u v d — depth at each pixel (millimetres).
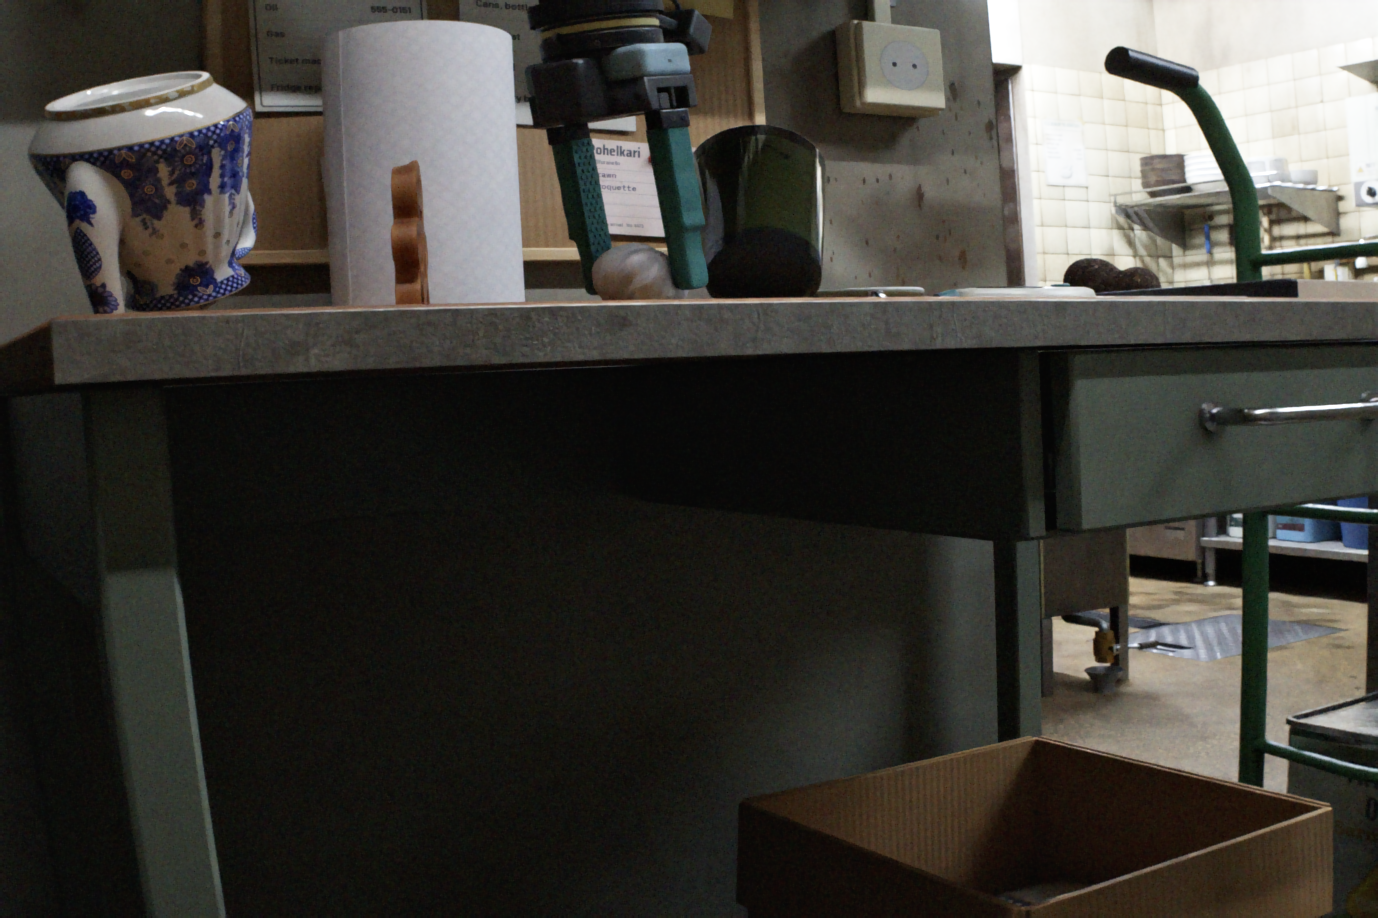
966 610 1344
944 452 789
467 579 1106
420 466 1030
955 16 1306
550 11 735
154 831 534
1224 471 785
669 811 1202
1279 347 805
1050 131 4569
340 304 938
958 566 1336
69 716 906
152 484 529
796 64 1225
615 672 1171
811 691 1264
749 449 953
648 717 1188
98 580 523
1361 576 4126
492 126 932
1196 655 3171
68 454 626
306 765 1050
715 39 1171
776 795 1114
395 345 551
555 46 741
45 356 507
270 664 1034
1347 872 1314
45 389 667
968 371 766
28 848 952
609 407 1100
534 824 1142
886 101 1228
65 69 938
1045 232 4577
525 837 1139
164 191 745
